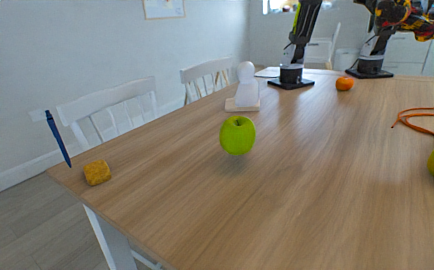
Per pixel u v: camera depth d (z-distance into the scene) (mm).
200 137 621
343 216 354
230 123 455
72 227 1353
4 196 1653
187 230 350
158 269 878
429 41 2370
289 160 496
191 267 298
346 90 883
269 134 609
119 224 370
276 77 1115
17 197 1633
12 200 1608
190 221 365
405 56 2525
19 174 1783
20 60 1658
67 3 1813
